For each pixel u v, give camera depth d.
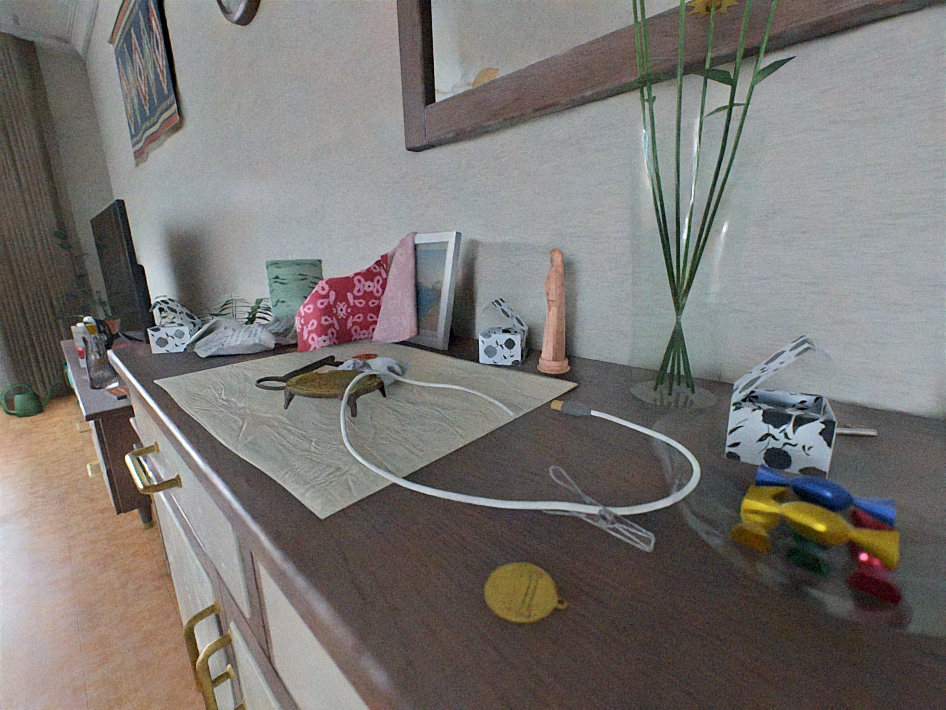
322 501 0.246
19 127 2.681
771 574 0.187
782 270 0.419
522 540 0.212
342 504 0.244
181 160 1.808
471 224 0.700
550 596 0.176
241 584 0.344
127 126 2.447
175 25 1.545
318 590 0.184
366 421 0.362
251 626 0.364
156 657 1.020
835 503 0.193
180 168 1.841
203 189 1.668
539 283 0.626
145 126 2.034
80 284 3.013
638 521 0.225
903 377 0.372
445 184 0.725
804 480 0.202
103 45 2.502
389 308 0.683
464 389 0.433
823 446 0.256
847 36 0.358
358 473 0.275
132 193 2.714
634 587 0.181
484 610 0.172
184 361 0.598
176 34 1.555
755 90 0.408
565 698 0.137
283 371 0.525
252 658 0.380
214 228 1.661
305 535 0.220
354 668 0.157
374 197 0.876
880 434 0.319
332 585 0.186
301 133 1.041
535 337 0.649
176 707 0.905
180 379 0.498
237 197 1.425
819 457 0.259
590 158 0.536
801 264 0.408
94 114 3.129
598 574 0.189
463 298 0.745
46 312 2.872
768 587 0.180
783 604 0.171
